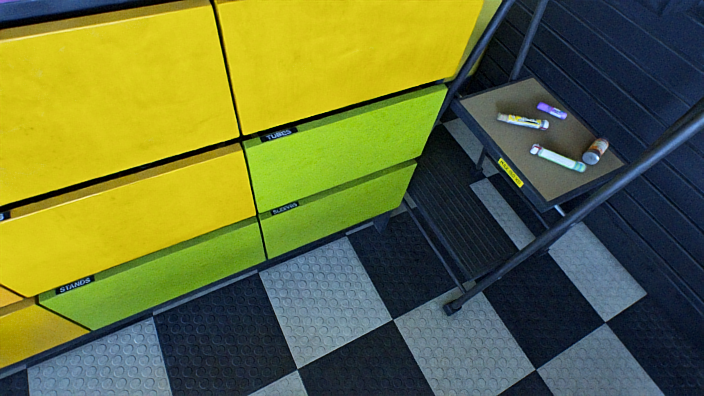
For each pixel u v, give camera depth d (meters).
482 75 1.543
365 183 0.853
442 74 0.659
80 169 0.463
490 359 1.055
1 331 0.653
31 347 0.741
